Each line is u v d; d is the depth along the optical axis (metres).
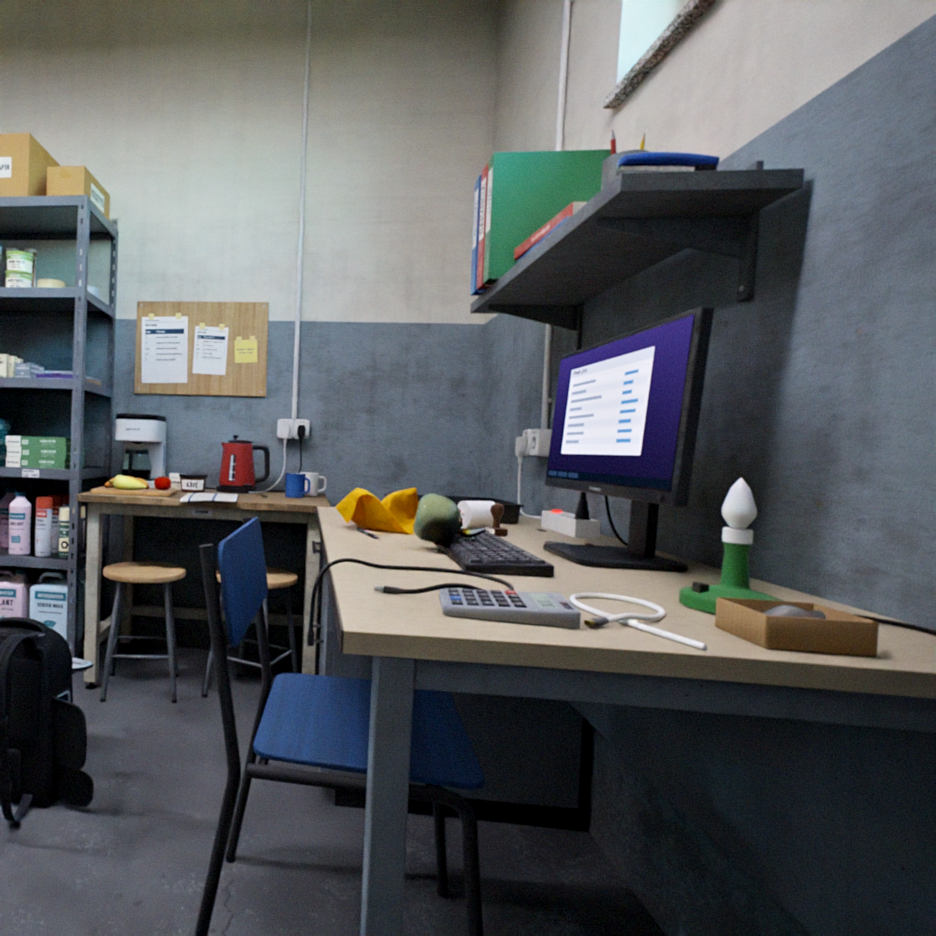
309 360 2.772
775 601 0.707
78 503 2.483
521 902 1.312
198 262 2.816
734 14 1.149
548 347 1.907
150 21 2.809
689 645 0.636
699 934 1.145
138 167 2.835
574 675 0.646
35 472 2.494
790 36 1.012
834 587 0.882
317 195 2.747
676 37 1.310
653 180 0.973
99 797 1.639
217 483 2.836
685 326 0.935
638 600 0.811
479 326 2.684
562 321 1.726
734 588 0.789
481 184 1.693
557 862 1.445
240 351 2.793
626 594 0.871
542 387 1.991
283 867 1.391
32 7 2.870
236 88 2.773
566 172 1.564
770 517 1.003
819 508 0.911
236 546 1.089
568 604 0.714
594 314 1.645
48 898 1.272
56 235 2.872
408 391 2.727
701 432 1.183
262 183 2.773
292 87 2.745
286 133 2.754
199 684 2.442
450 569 0.979
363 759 0.985
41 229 2.834
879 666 0.600
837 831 0.784
